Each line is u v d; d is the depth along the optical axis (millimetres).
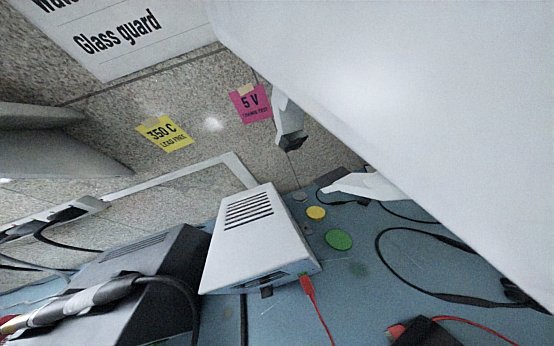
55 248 370
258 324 173
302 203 355
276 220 169
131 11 148
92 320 146
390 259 191
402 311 146
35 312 146
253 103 239
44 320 141
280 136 80
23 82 164
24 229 250
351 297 168
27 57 153
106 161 236
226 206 238
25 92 170
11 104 136
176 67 186
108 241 402
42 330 146
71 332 142
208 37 174
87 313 134
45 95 175
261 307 187
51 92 175
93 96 187
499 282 144
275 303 186
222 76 204
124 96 194
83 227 343
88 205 276
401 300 154
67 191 269
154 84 193
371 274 182
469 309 135
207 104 225
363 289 172
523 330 117
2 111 128
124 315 141
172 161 278
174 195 341
